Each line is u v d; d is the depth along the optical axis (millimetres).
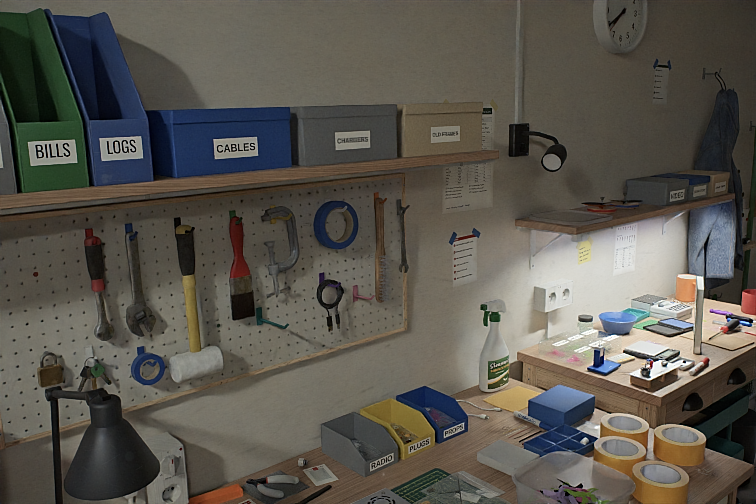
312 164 1369
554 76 2158
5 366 1250
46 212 1254
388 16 1712
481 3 1910
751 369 2269
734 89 2936
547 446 1708
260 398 1640
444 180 1920
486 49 1949
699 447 1612
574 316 2426
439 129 1575
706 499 1481
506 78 2020
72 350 1321
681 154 2733
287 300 1618
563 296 2318
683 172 2599
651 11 2448
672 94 2622
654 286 2753
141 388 1421
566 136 2243
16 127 1004
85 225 1302
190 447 1541
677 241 2818
